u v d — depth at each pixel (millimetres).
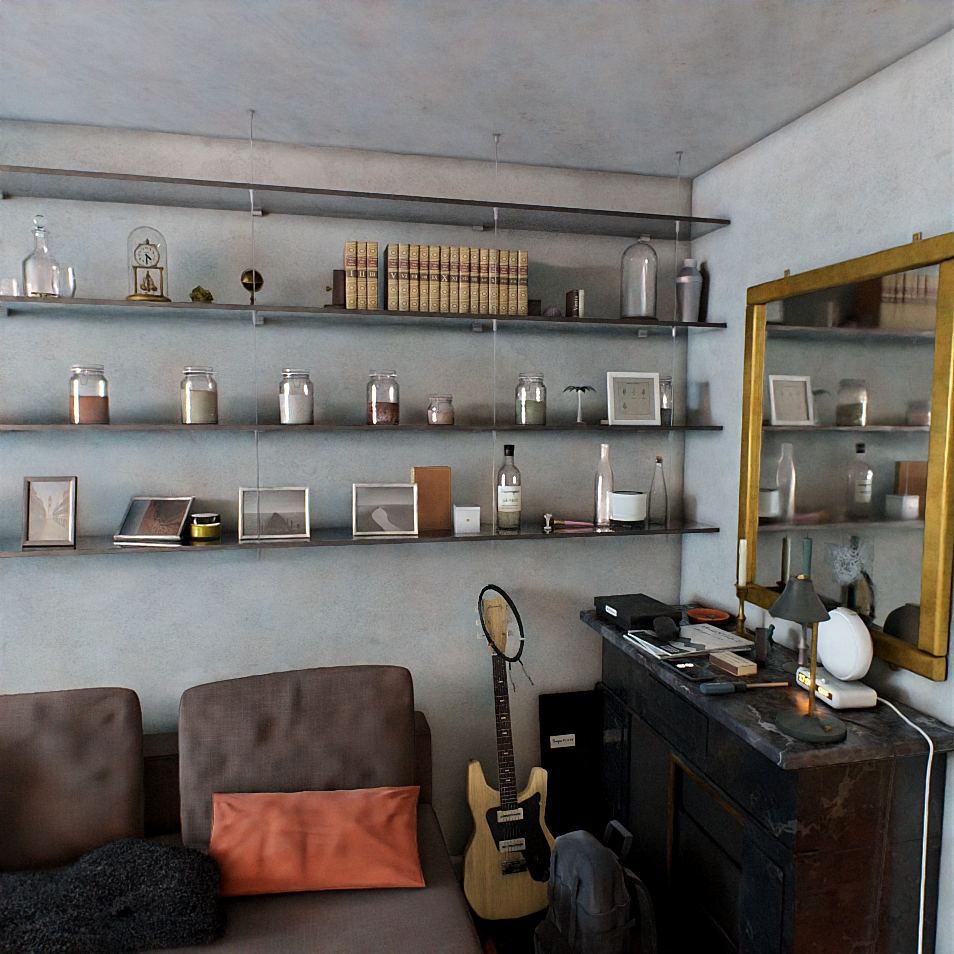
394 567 2486
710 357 2525
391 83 1866
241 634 2386
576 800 2623
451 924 1784
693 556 2652
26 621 2234
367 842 1934
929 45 1642
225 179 2262
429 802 2368
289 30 1608
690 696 1812
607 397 2614
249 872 1850
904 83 1710
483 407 2512
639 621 2272
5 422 2176
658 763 2331
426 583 2516
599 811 2640
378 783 2173
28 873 1815
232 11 1533
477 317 2227
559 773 2615
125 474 2265
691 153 2355
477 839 2350
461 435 2502
